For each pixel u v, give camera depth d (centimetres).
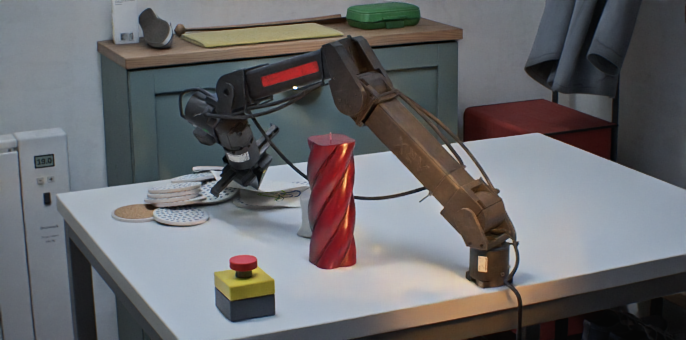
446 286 192.4
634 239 212.6
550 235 215.4
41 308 299.3
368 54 201.5
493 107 341.4
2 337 307.8
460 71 345.3
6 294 294.7
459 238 214.6
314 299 187.7
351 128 304.2
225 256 206.7
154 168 284.8
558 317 197.9
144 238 215.9
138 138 281.5
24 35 293.3
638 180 247.9
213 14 312.1
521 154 268.3
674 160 321.0
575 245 210.1
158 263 203.4
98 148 307.6
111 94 294.3
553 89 304.5
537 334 294.2
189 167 289.1
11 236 292.1
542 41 300.9
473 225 189.0
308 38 296.8
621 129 340.8
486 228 189.9
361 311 182.9
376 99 195.6
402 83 307.1
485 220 188.7
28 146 289.0
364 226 221.6
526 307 194.7
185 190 232.2
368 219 225.4
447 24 340.3
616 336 298.5
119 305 313.3
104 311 317.9
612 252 206.3
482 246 189.2
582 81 299.2
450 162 194.3
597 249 207.9
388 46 303.9
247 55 287.3
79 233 225.9
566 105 362.6
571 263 201.5
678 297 265.4
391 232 218.2
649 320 317.9
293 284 193.9
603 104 347.1
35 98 298.0
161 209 227.5
